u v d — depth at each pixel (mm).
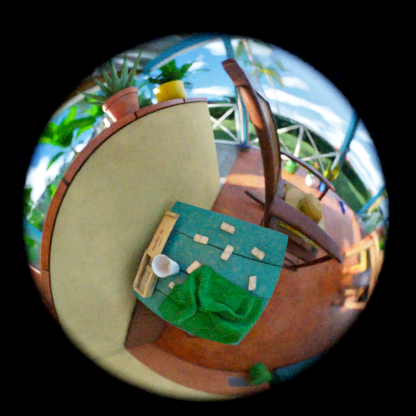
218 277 299
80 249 110
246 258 315
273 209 277
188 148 471
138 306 339
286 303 468
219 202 1115
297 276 573
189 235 389
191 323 204
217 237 368
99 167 140
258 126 137
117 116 106
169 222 374
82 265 105
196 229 396
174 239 391
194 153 534
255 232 350
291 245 405
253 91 61
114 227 251
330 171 527
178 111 276
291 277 596
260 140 167
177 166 459
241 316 179
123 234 294
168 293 292
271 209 279
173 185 485
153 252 329
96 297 117
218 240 362
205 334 183
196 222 409
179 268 336
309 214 339
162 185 419
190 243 374
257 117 117
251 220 957
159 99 201
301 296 429
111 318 136
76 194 88
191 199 684
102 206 192
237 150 1584
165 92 165
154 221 440
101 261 194
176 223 422
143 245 405
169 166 413
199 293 248
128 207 294
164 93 169
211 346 360
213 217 407
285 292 541
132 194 295
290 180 1103
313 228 209
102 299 145
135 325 264
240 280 283
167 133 311
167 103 194
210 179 853
